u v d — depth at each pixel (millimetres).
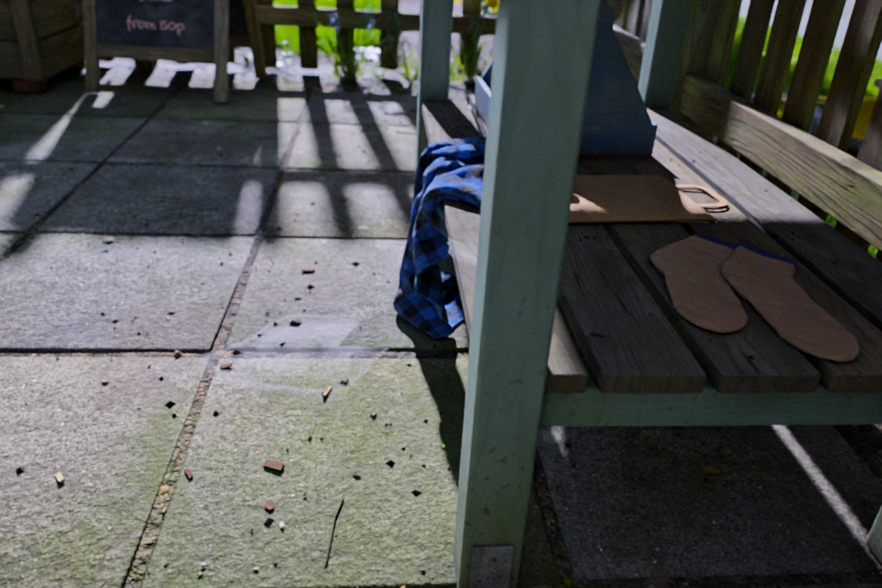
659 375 641
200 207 1638
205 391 1042
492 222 555
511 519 699
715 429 1023
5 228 1480
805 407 684
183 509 835
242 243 1482
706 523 861
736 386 653
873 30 1127
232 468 899
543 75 505
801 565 812
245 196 1712
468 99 2720
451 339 1192
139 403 1003
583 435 994
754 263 841
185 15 2390
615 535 836
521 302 588
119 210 1598
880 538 817
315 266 1407
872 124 1126
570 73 506
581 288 781
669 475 932
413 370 1110
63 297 1245
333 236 1540
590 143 1190
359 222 1614
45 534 791
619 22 2160
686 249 868
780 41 1386
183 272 1353
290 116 2361
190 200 1672
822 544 841
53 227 1501
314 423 984
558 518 857
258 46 2727
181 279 1328
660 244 899
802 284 819
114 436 940
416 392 1060
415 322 1207
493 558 716
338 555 788
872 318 766
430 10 1429
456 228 910
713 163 1214
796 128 1312
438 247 1074
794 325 717
